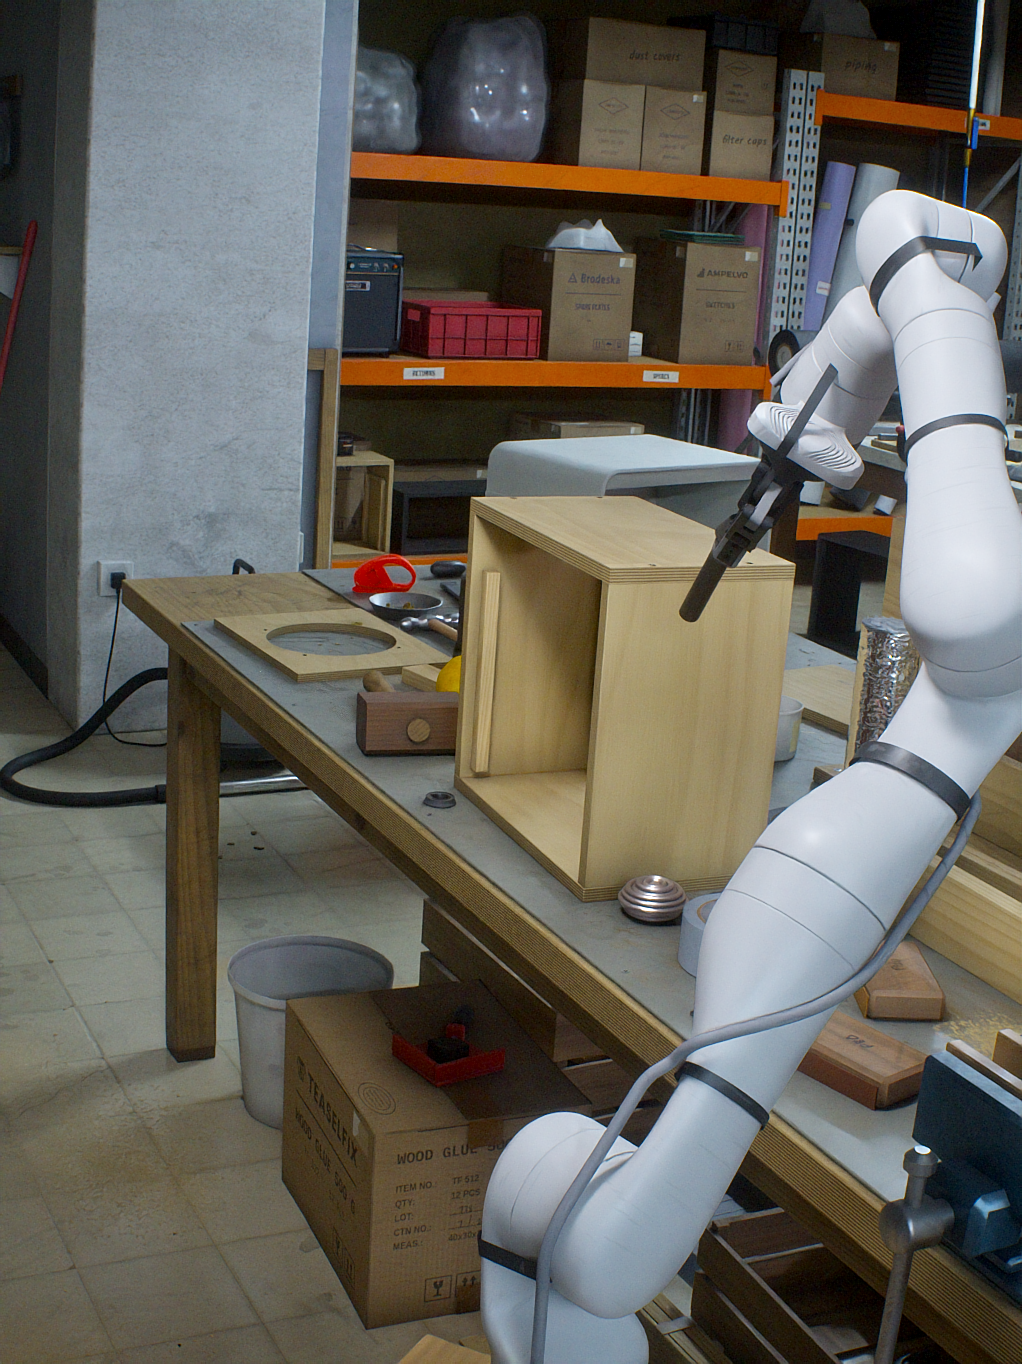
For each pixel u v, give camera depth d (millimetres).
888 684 1566
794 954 1007
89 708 4671
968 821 1071
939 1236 1104
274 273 4565
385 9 6108
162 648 4714
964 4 6680
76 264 4413
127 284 4410
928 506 1092
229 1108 2905
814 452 1330
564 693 2027
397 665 2445
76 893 3703
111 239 4360
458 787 2010
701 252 6262
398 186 6313
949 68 6514
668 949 1632
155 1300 2382
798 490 1428
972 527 1065
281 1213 2618
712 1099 988
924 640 1059
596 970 1590
